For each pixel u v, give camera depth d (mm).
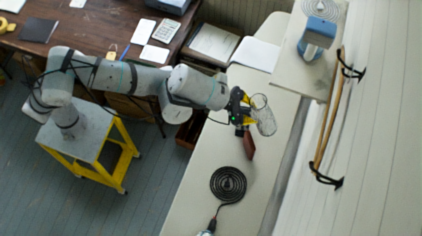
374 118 634
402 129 479
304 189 1125
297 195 1218
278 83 1254
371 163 570
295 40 1331
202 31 2277
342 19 1378
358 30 1054
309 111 1706
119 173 2247
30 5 2168
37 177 2449
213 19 2457
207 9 2384
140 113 2521
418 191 367
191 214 1481
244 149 1599
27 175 2454
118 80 1157
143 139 2575
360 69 876
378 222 451
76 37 2048
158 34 2032
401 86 535
